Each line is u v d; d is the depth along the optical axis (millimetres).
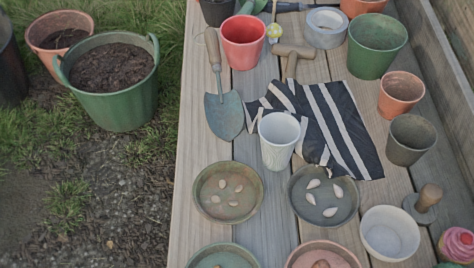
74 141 1867
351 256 738
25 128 1914
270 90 963
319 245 755
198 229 786
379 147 905
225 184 825
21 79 1949
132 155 1836
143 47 1896
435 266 698
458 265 671
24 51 2180
